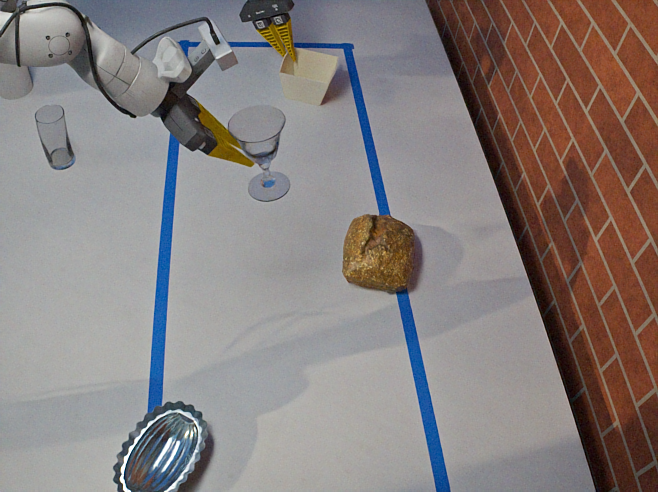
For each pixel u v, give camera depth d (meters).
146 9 1.810
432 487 1.049
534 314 1.287
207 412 1.092
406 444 1.092
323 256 1.323
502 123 1.722
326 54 1.603
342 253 1.333
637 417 1.133
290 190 1.426
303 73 1.651
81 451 1.022
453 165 1.529
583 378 1.331
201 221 1.347
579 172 1.336
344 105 1.623
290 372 1.156
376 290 1.285
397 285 1.253
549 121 1.459
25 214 1.310
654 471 1.073
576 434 1.131
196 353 1.159
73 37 0.723
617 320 1.205
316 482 1.036
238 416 1.093
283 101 1.609
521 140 1.610
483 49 1.828
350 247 1.267
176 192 1.389
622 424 1.181
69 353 1.129
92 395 1.086
